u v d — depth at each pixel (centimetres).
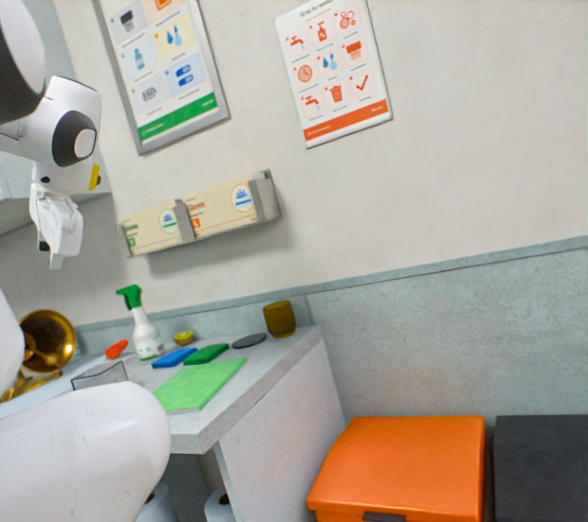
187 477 133.5
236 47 101.8
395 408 105.0
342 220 100.0
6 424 31.9
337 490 80.9
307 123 97.7
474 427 88.8
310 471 91.7
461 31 81.1
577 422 82.0
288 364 91.7
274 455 81.1
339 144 96.3
